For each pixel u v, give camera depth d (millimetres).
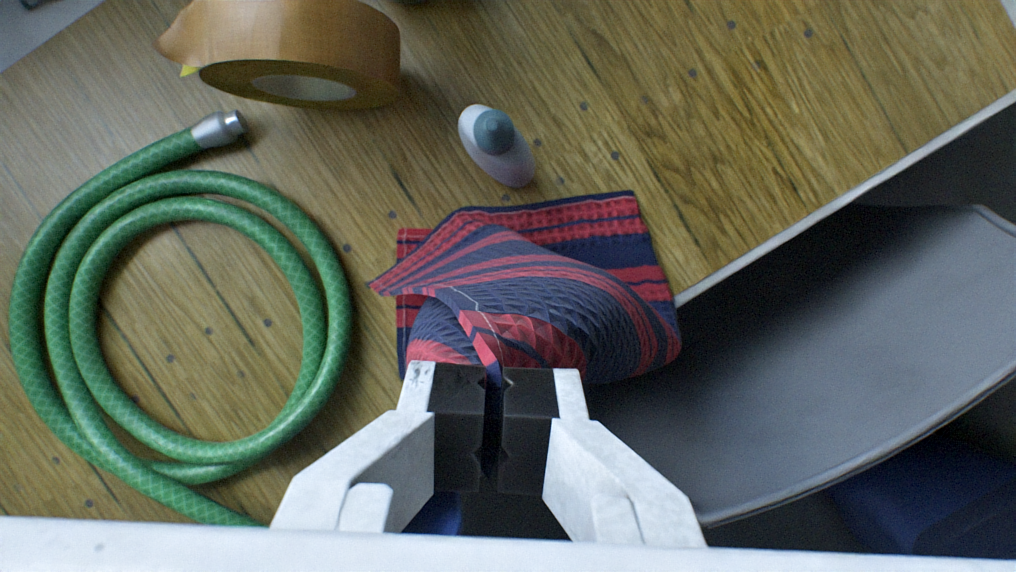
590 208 428
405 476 87
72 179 438
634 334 250
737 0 419
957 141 685
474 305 153
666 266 437
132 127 434
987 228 477
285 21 304
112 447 428
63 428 439
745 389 514
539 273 226
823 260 617
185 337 448
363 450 80
